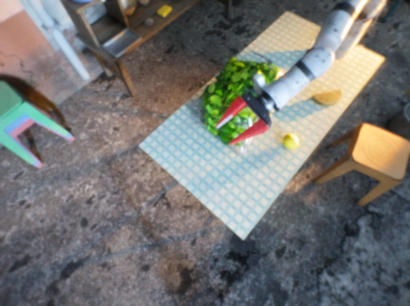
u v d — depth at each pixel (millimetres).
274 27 1378
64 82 1996
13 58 1602
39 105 1951
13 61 1613
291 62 1260
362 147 1349
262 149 1049
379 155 1324
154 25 1804
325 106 1131
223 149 1056
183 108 1157
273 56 1282
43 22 1564
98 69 2174
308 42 1318
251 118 895
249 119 893
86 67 2069
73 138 1911
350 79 1198
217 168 1018
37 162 1772
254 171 1007
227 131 941
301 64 652
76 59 1875
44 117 1616
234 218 927
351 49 1210
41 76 1819
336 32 653
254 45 1322
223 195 967
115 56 1661
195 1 1920
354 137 1425
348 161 1348
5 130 1472
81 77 2092
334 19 660
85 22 1533
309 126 1091
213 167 1021
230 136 971
